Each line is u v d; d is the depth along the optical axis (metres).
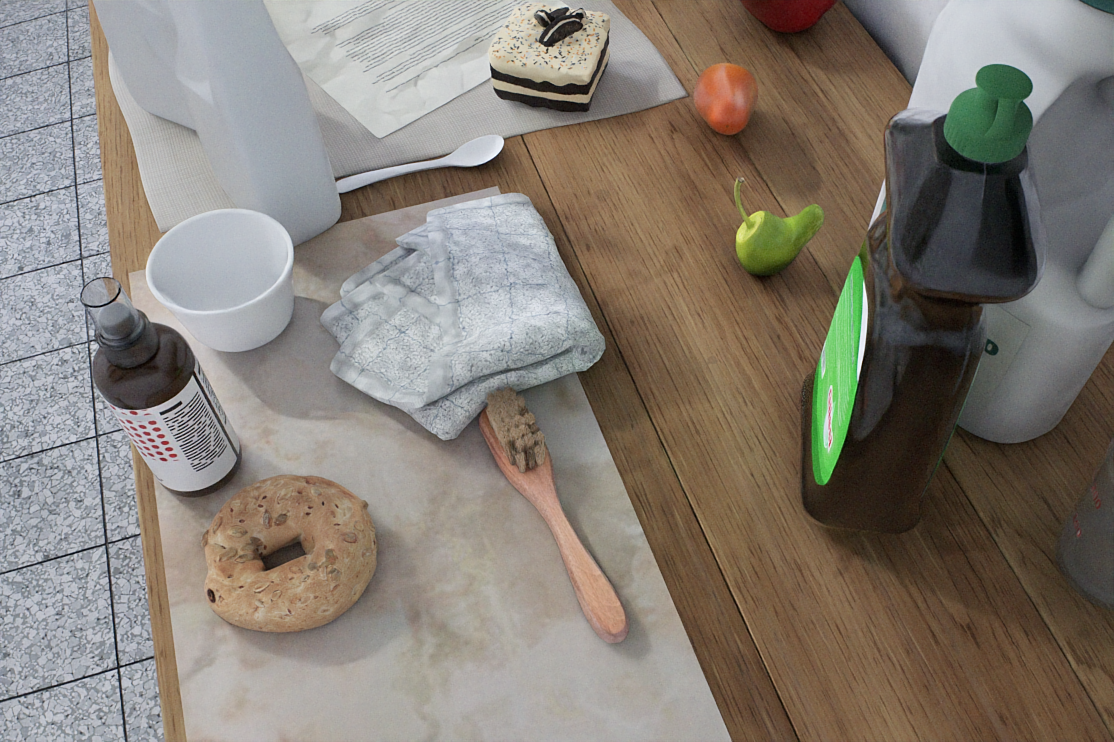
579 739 0.516
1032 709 0.522
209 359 0.654
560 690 0.530
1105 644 0.541
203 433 0.554
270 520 0.558
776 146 0.761
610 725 0.519
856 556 0.572
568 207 0.728
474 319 0.628
